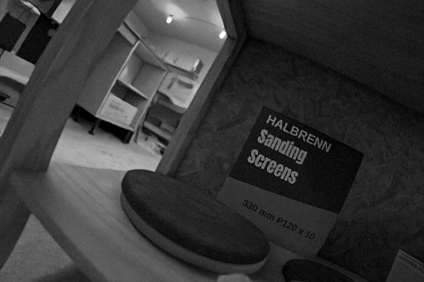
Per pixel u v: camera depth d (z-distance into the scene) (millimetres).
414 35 389
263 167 612
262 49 809
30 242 359
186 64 5141
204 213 397
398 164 597
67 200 250
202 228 315
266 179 602
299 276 337
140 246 254
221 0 577
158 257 250
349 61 621
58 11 1106
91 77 1743
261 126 639
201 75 4980
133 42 1679
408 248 534
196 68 4795
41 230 405
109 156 1392
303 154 593
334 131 682
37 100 231
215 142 771
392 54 473
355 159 551
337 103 699
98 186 358
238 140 754
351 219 601
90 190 323
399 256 440
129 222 301
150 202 312
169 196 392
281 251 504
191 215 350
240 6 653
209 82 749
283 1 547
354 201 613
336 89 710
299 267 386
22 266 310
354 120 671
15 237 263
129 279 180
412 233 540
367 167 626
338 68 694
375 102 663
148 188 371
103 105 1721
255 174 613
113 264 189
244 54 821
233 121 773
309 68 750
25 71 1313
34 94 230
